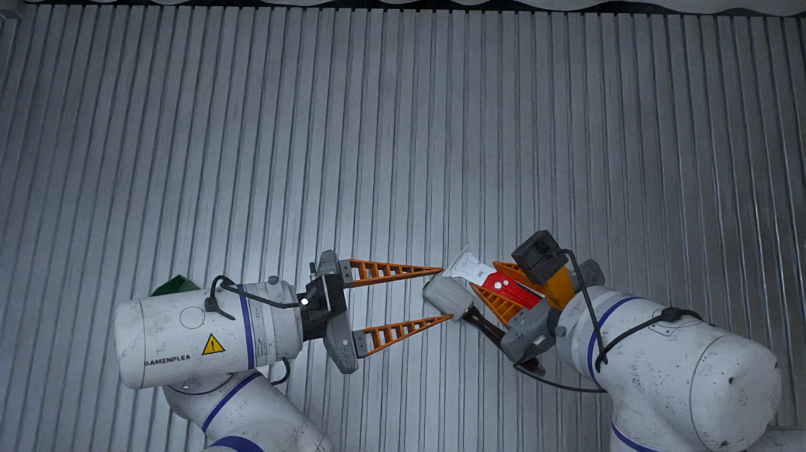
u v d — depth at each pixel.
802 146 1.255
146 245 1.238
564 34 1.335
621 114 1.296
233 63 1.351
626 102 1.290
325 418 1.155
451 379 1.156
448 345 1.172
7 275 1.230
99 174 1.285
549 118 1.285
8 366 1.183
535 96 1.312
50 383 1.173
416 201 1.246
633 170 1.251
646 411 0.581
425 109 1.297
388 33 1.346
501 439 1.137
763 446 0.607
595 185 1.245
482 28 1.357
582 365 0.652
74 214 1.260
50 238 1.247
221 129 1.298
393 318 1.187
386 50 1.335
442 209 1.241
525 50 1.327
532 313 0.735
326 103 1.307
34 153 1.296
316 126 1.294
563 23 1.341
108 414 1.155
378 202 1.248
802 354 1.150
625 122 1.278
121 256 1.243
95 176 1.279
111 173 1.280
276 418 0.790
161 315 0.702
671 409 0.552
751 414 0.542
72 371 1.178
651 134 1.270
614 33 1.332
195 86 1.327
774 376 0.545
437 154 1.271
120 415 1.154
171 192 1.265
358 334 0.785
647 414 0.580
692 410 0.532
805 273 1.188
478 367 1.160
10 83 1.340
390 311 1.192
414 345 1.173
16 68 1.349
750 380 0.530
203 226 1.245
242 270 1.223
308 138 1.298
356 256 1.222
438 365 1.163
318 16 1.367
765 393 0.545
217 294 0.735
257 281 1.213
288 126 1.296
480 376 1.167
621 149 1.265
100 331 1.196
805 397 1.130
